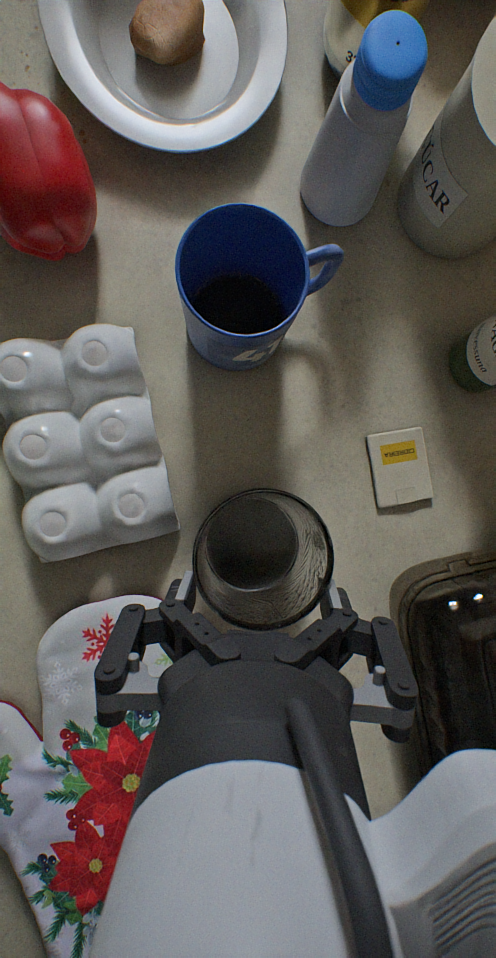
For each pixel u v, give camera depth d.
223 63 0.343
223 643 0.199
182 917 0.092
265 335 0.266
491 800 0.107
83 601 0.339
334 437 0.361
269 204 0.354
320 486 0.360
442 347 0.372
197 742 0.132
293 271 0.291
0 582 0.332
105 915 0.106
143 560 0.344
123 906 0.101
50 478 0.310
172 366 0.346
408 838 0.118
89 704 0.315
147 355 0.344
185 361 0.347
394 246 0.367
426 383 0.370
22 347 0.301
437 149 0.304
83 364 0.303
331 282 0.361
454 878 0.108
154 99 0.337
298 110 0.357
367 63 0.252
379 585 0.366
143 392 0.339
